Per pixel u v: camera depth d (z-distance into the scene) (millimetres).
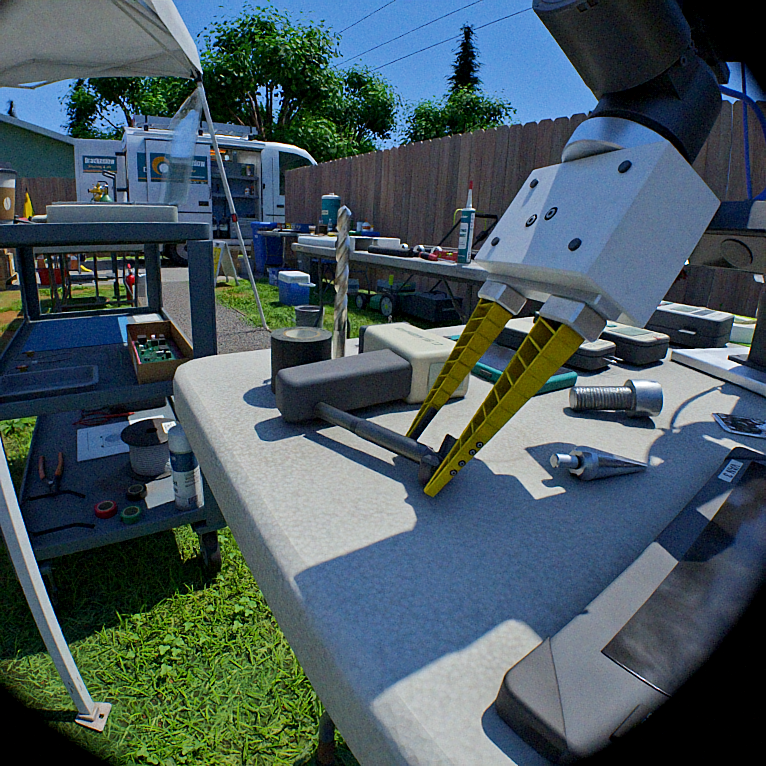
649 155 159
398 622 144
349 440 272
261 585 197
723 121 2126
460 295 4199
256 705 720
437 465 216
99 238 729
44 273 5432
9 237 654
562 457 229
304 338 328
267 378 375
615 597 137
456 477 235
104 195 3577
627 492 220
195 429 304
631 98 185
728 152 2141
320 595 155
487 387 373
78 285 5524
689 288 2458
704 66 173
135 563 1060
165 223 780
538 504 212
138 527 896
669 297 2573
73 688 630
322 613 148
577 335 181
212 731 668
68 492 978
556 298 189
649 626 123
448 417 311
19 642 777
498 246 241
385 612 148
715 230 195
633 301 168
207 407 313
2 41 2381
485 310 256
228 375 379
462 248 1615
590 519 199
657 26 151
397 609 149
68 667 628
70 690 630
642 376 414
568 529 192
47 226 680
